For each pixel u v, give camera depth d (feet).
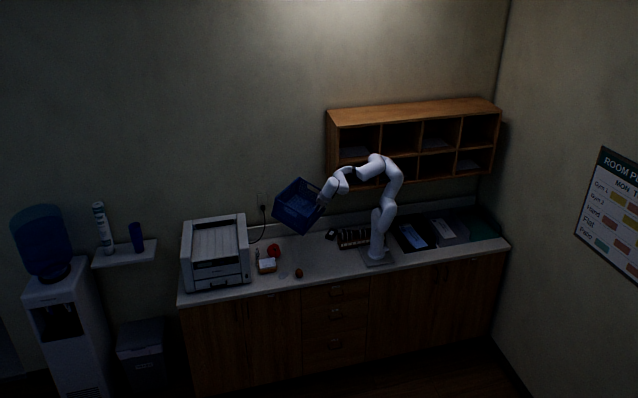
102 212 8.546
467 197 10.920
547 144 8.401
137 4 7.418
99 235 9.111
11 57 7.316
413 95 9.460
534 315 9.273
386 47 8.835
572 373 8.331
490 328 11.036
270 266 8.920
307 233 10.188
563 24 7.726
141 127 8.345
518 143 9.259
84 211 8.802
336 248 9.701
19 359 10.915
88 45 7.510
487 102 9.498
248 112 8.733
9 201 8.352
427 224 10.228
